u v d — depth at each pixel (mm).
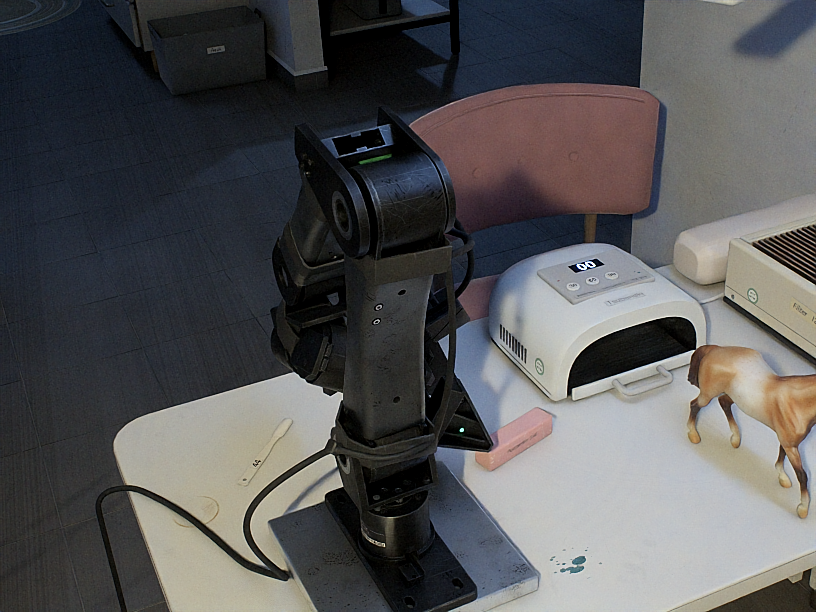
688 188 2165
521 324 1294
